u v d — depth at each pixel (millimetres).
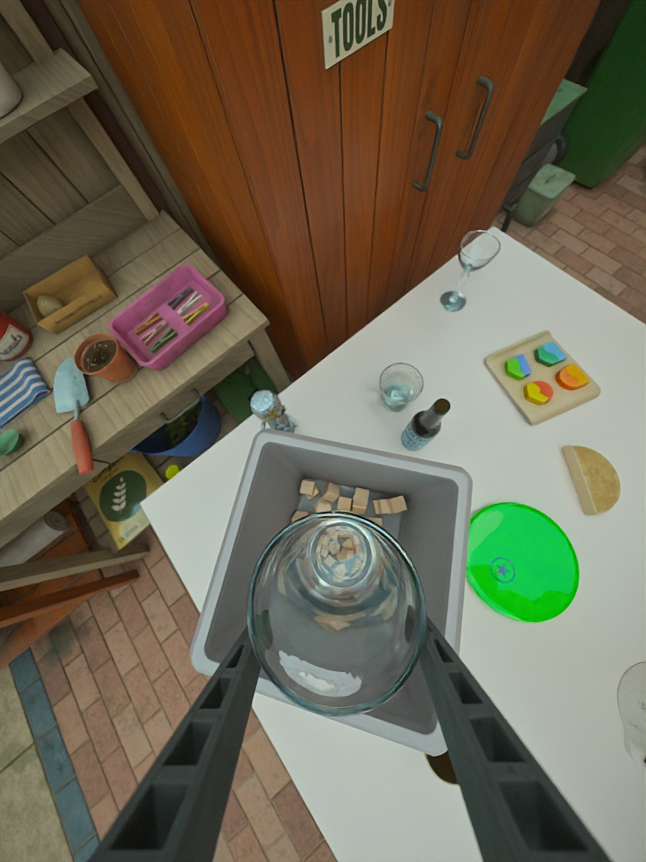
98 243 809
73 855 1094
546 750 473
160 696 1217
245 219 579
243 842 1055
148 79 507
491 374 676
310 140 469
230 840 1063
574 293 718
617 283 1581
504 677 507
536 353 662
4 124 495
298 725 515
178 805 72
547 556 537
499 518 565
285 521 526
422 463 336
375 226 727
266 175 465
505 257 770
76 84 512
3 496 630
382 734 266
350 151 531
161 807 72
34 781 1173
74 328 754
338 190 576
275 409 523
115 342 639
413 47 467
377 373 706
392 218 747
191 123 485
